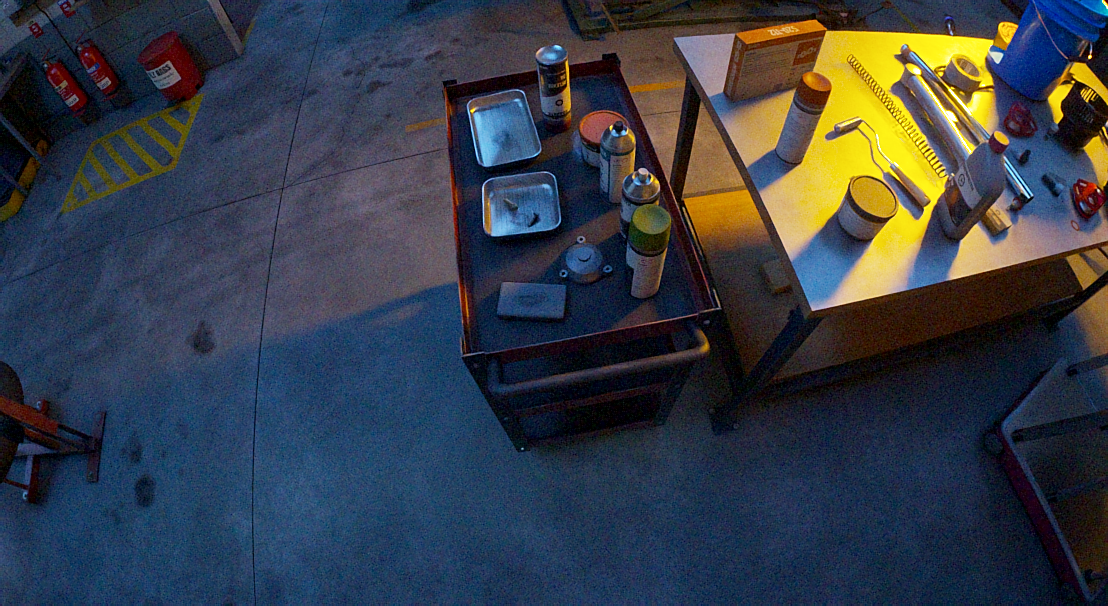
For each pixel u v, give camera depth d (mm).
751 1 2710
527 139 1122
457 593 1406
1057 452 1218
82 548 1487
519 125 1146
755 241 1588
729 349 1445
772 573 1346
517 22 2715
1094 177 903
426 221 2064
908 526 1344
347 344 1831
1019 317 1379
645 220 755
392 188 2170
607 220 1000
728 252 1577
